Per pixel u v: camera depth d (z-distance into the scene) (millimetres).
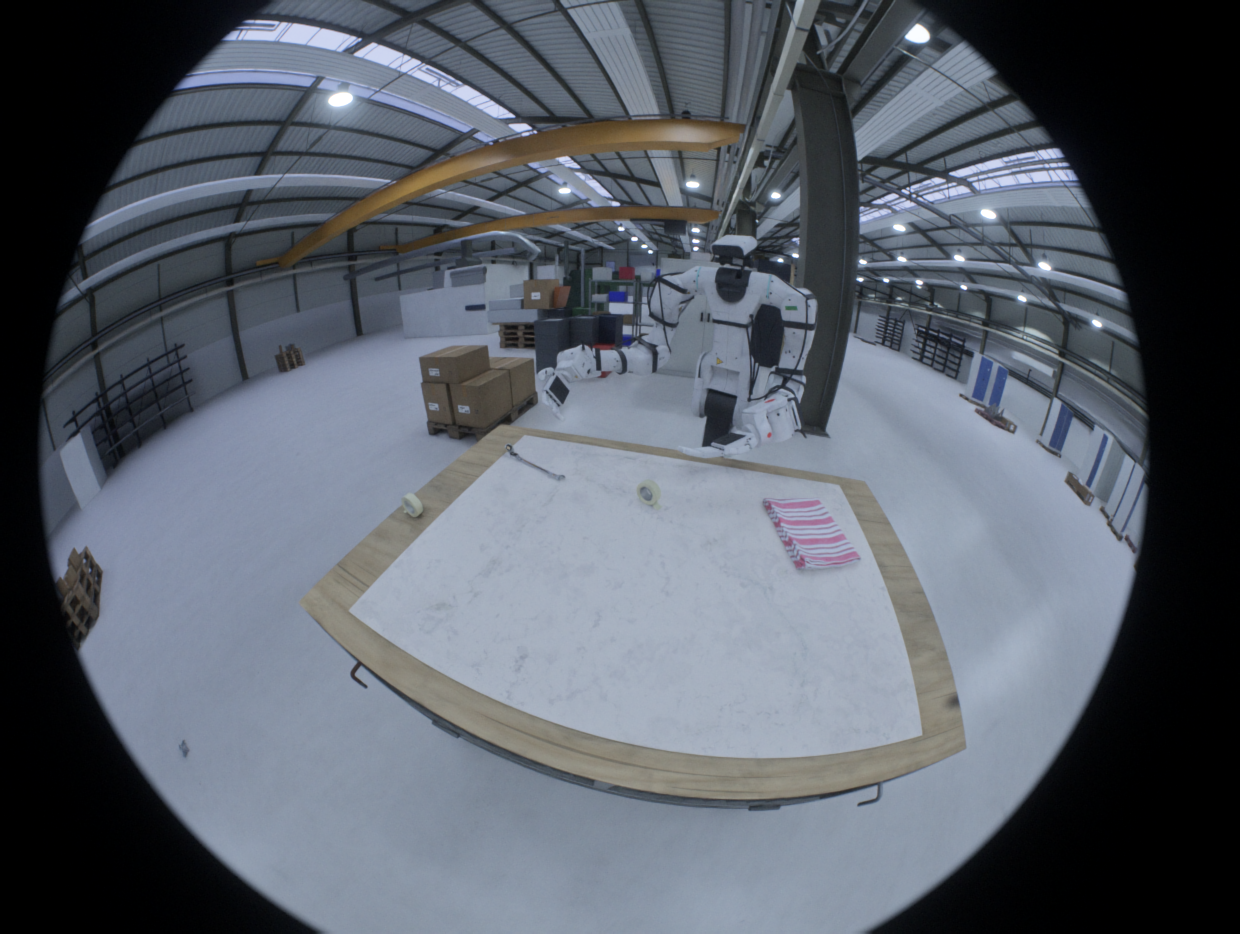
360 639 376
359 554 539
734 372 1035
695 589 506
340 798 446
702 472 831
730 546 592
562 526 651
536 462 870
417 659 370
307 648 1034
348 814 395
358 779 565
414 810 533
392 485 2392
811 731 254
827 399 3260
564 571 546
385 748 741
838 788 163
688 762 257
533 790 716
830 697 290
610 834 558
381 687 992
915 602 386
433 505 698
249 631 951
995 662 536
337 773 546
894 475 2515
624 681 367
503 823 572
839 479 792
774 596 475
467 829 519
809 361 3155
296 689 811
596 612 472
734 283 856
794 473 827
